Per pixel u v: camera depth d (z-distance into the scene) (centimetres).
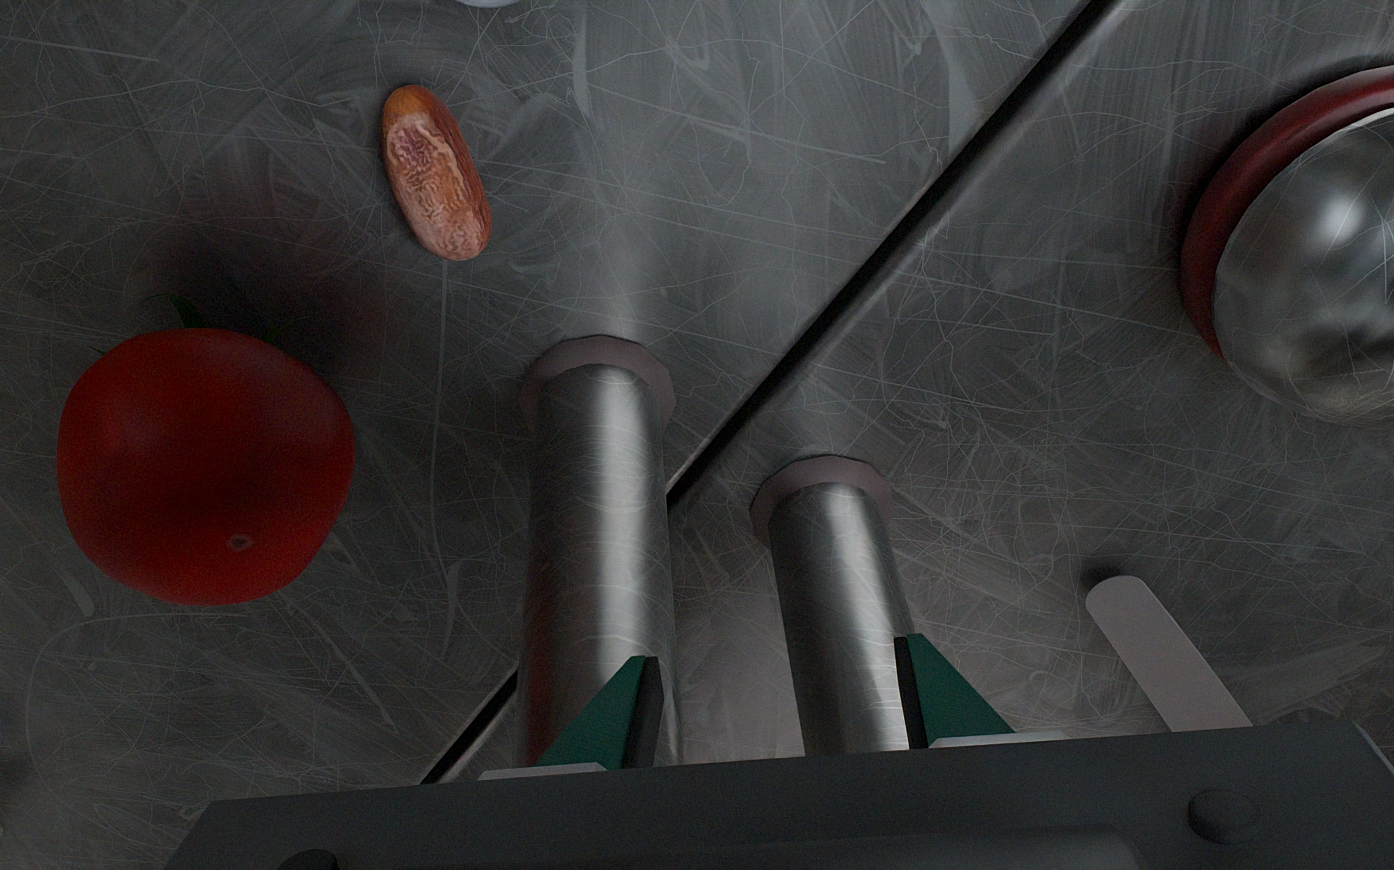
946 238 30.3
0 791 40.6
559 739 16.7
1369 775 11.6
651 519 27.3
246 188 28.6
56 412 31.9
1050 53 28.7
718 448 34.4
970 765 12.6
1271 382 29.2
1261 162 28.3
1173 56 27.9
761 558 36.3
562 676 23.2
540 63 27.2
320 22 26.5
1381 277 26.4
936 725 15.8
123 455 25.5
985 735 14.8
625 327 31.3
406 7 26.4
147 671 37.6
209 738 39.5
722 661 38.8
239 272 29.8
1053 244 30.6
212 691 38.3
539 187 28.9
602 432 28.9
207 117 27.6
